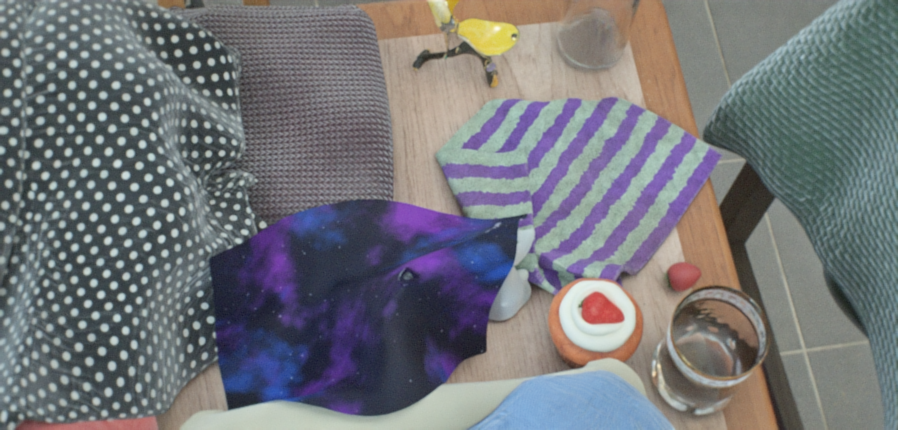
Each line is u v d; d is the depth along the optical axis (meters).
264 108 1.190
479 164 1.207
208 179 1.123
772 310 1.982
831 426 1.913
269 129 1.183
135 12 1.149
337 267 1.150
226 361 1.131
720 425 1.141
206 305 1.113
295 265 1.147
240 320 1.123
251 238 1.110
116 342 1.032
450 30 1.201
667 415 1.142
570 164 1.227
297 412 1.042
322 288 1.150
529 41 1.289
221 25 1.220
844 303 1.464
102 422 1.007
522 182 1.202
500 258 1.073
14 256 1.040
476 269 1.073
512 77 1.271
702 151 1.247
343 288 1.122
